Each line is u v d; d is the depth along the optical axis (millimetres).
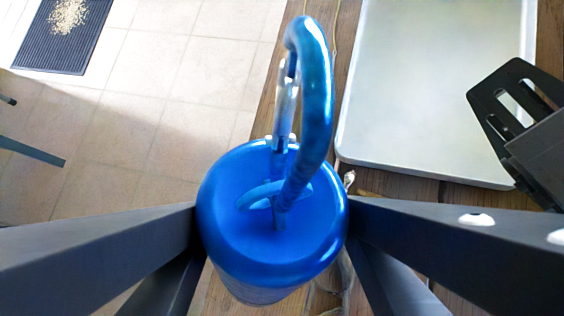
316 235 76
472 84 422
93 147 1402
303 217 79
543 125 138
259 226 77
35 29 1674
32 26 1679
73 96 1505
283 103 54
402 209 62
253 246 74
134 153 1357
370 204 74
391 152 414
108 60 1534
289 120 58
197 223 76
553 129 135
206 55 1444
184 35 1500
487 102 246
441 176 378
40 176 1404
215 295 402
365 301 371
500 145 240
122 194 1310
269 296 93
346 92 434
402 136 418
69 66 1553
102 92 1483
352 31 480
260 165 83
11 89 1585
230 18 1483
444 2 465
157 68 1470
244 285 77
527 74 232
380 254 79
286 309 383
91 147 1403
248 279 72
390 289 70
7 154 1470
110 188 1328
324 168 83
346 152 424
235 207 78
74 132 1443
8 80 1606
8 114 1540
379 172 412
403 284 71
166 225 64
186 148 1322
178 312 71
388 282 72
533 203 372
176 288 72
